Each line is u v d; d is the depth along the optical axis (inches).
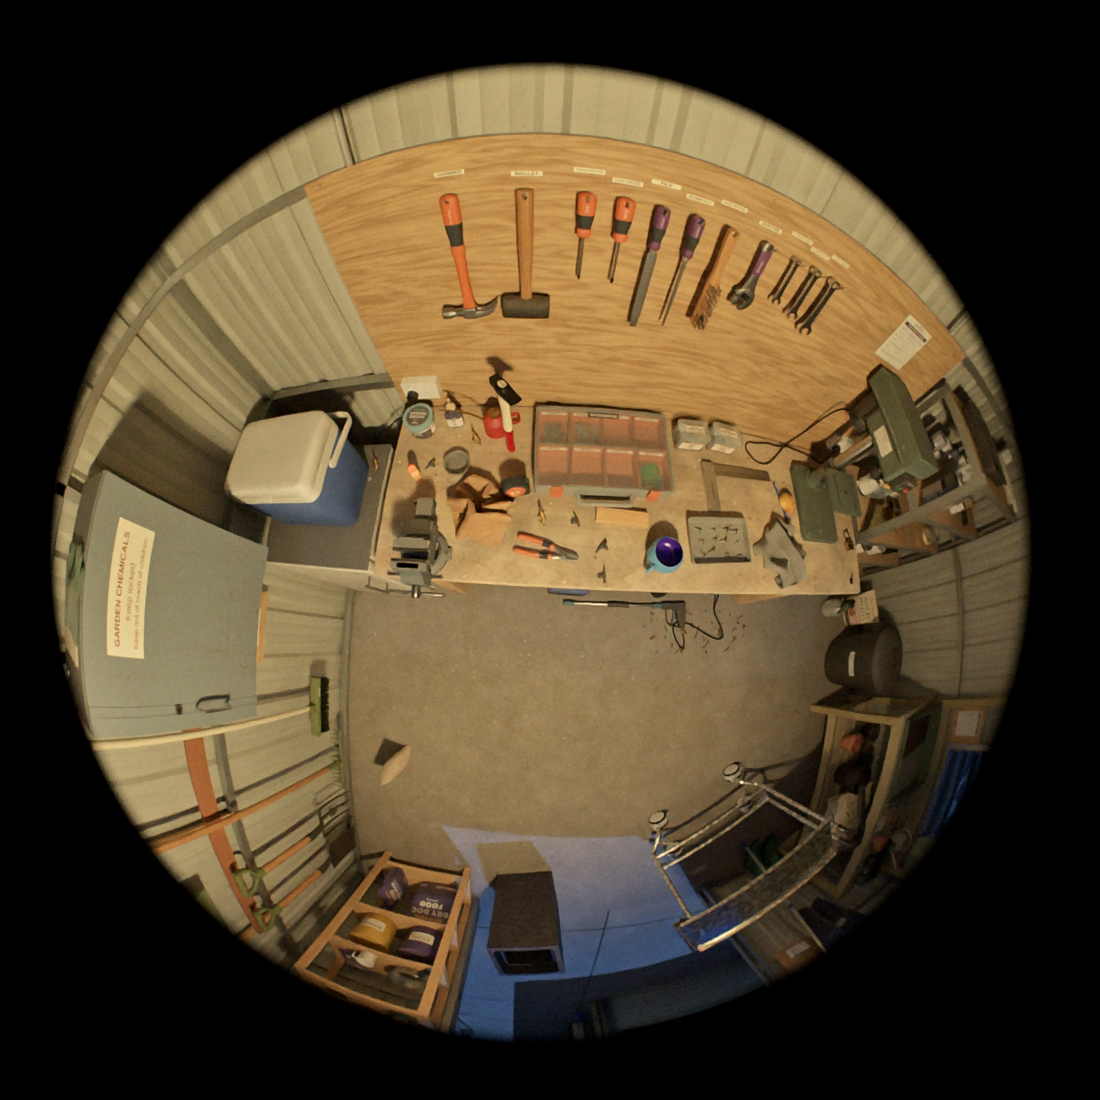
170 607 16.61
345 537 41.29
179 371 19.75
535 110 8.00
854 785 42.67
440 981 20.91
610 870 57.92
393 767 55.05
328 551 40.82
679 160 10.33
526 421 42.92
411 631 70.80
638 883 56.55
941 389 18.17
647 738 66.34
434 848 58.68
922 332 13.30
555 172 13.23
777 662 70.04
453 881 53.21
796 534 40.29
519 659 70.05
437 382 37.48
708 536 39.75
